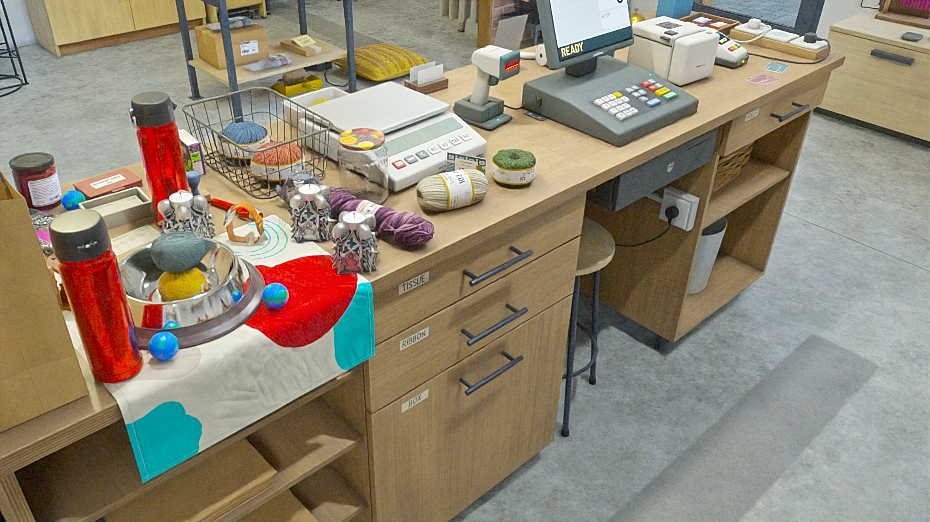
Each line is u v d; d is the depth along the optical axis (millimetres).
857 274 2924
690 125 1822
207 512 1294
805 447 2170
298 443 1474
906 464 2126
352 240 1243
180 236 1164
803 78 2146
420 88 1917
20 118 3931
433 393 1548
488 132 1755
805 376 2424
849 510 1989
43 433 951
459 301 1477
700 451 2147
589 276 2589
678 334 2429
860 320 2679
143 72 4537
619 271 2478
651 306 2431
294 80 4373
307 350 1197
